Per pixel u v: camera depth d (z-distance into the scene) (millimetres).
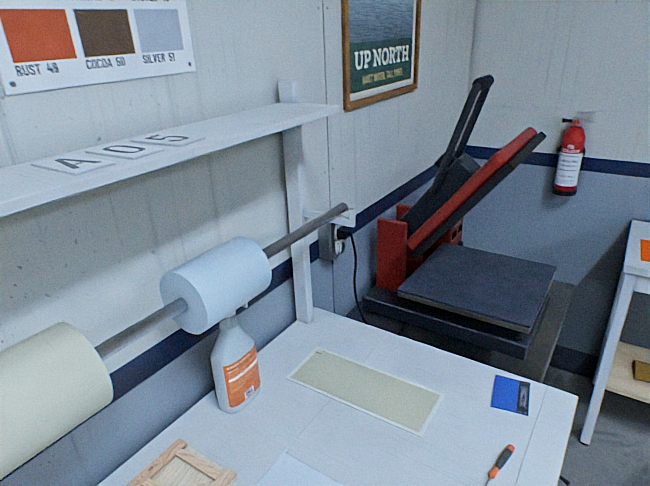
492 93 2067
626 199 1932
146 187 806
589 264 2111
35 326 695
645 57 1724
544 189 2098
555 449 856
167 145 672
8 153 617
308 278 1195
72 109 674
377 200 1570
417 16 1514
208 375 1041
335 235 1290
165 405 951
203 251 950
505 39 1959
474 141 2192
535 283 1395
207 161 909
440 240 1704
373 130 1445
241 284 750
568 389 2252
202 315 705
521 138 1247
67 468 791
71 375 533
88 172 559
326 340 1179
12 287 657
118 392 846
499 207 2244
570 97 1906
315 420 941
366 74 1335
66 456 784
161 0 753
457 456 851
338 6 1160
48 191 506
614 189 1942
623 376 1895
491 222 2294
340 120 1276
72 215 707
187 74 828
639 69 1747
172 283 718
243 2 901
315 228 978
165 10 763
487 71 2045
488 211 2282
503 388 997
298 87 1000
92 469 834
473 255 1575
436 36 1695
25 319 681
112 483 827
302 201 1101
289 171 1078
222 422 946
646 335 2089
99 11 675
